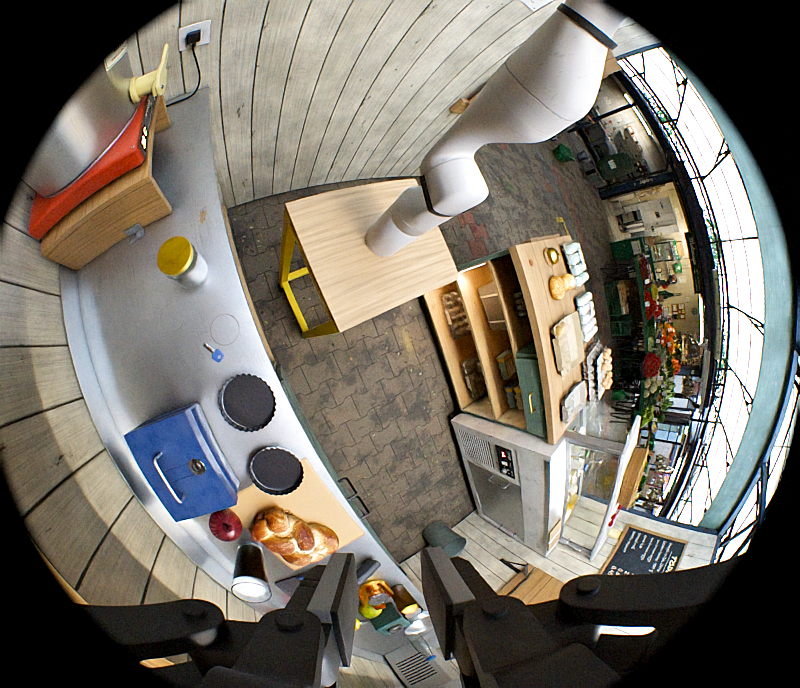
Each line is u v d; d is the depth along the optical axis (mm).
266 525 400
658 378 2769
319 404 1358
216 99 365
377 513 1523
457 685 312
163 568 194
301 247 514
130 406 312
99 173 120
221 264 404
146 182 212
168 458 289
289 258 814
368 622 548
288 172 1019
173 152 307
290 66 374
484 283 1303
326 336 1372
